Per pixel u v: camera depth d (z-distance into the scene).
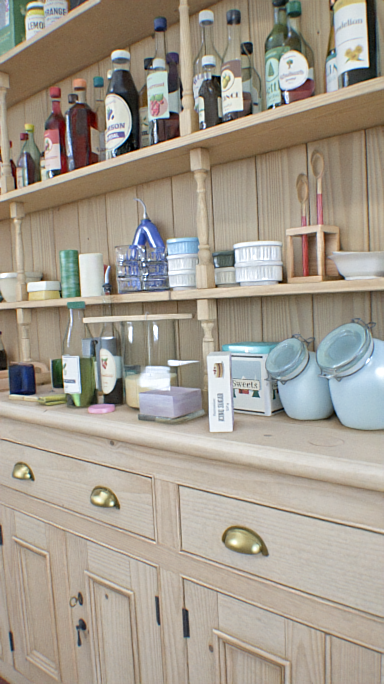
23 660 1.630
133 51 1.516
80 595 1.386
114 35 1.453
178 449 1.069
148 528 1.190
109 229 1.648
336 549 0.890
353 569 0.872
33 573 1.554
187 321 1.476
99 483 1.289
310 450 0.910
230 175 1.339
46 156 1.527
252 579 1.012
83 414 1.305
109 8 1.312
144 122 1.401
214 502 1.056
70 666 1.457
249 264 1.134
